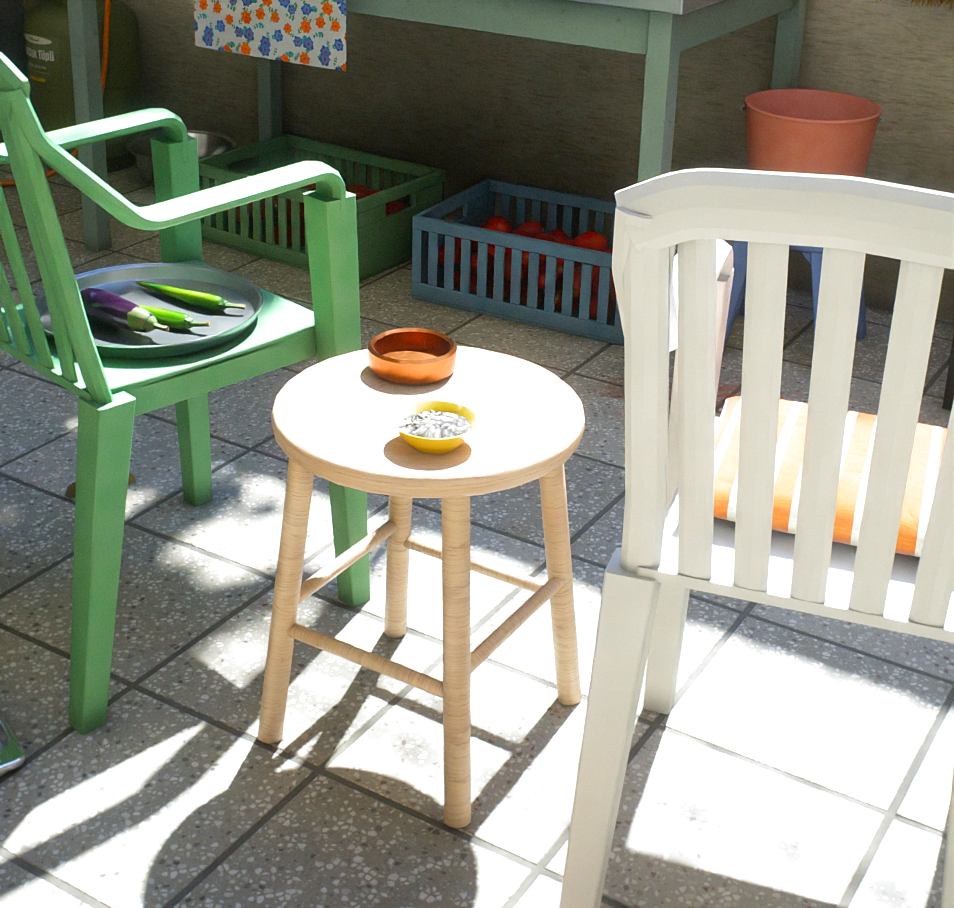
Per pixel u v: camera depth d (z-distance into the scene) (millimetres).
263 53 2940
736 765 1793
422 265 3210
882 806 1732
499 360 1825
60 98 3911
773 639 2043
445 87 3671
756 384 1253
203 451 2316
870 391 2825
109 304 1890
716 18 2710
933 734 1861
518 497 2400
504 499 2393
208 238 3521
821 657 2007
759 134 2822
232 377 1878
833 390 1227
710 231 1187
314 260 1910
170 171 2105
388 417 1669
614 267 1252
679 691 1930
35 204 1607
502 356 1836
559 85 3500
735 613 2101
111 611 1796
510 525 2316
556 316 3051
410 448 1598
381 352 1810
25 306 1759
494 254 3178
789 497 1452
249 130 4050
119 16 3915
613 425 2658
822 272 1177
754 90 3247
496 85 3592
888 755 1818
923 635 1330
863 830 1692
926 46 3024
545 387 1754
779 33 3087
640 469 1343
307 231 1903
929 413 2741
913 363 1192
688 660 1993
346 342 1943
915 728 1869
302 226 3374
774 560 1429
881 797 1746
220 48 2995
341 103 3856
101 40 3877
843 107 2952
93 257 3404
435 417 1603
